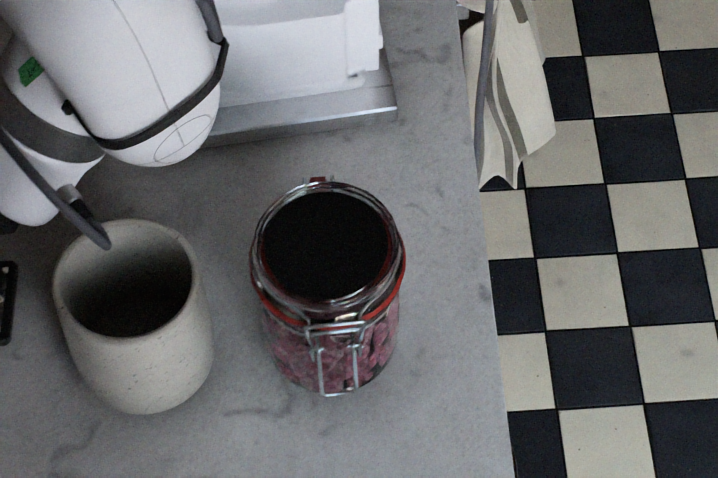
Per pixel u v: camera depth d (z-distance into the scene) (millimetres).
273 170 1023
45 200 877
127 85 744
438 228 998
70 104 815
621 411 1913
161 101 774
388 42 1078
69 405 934
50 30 714
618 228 2052
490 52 1375
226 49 804
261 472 910
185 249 871
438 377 942
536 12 2247
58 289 858
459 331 958
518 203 2075
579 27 2232
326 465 912
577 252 2034
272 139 1036
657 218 2060
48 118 837
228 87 1026
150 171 1023
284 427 925
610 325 1976
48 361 950
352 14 992
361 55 1029
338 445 919
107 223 880
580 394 1925
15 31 737
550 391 1928
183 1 743
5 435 924
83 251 884
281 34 981
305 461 914
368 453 916
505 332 1973
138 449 919
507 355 1955
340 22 981
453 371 944
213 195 1013
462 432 922
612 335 1968
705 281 2009
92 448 919
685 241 2041
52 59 727
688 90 2170
